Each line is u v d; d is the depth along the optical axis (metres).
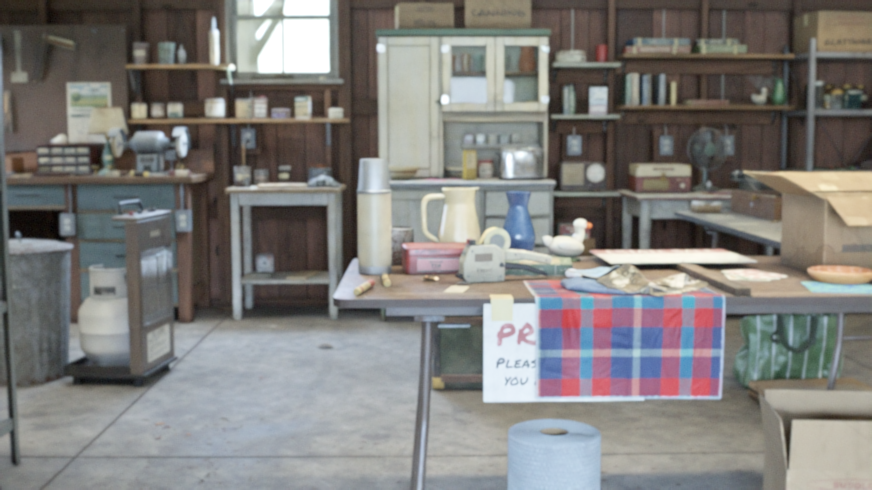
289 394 4.234
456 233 2.757
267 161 6.466
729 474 3.200
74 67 6.252
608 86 6.362
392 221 5.831
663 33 6.413
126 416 3.890
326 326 5.777
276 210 6.452
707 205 4.645
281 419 3.854
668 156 6.418
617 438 3.598
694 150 6.315
